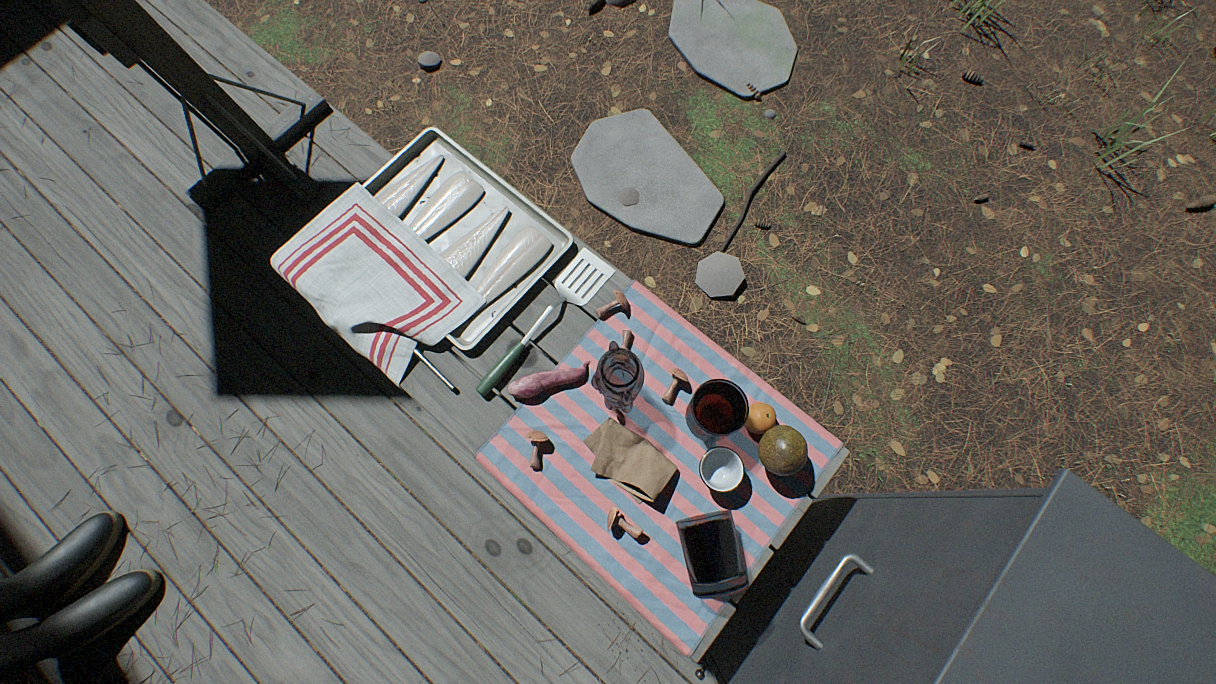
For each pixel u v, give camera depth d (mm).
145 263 1713
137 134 1850
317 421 1566
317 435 1554
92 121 1867
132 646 1406
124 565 1461
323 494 1508
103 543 1438
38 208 1773
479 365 927
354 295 941
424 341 917
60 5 1239
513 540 1468
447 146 1046
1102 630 489
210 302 1674
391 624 1414
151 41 1353
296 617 1420
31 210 1772
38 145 1842
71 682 1383
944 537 655
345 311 932
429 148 1050
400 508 1495
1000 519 585
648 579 828
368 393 1587
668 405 903
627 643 1395
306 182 1746
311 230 978
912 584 643
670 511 856
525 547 1463
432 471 1522
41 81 1917
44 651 1285
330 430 1558
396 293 943
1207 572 502
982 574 548
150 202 1775
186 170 1808
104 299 1680
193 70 1466
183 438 1557
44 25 1988
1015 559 507
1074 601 496
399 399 1582
